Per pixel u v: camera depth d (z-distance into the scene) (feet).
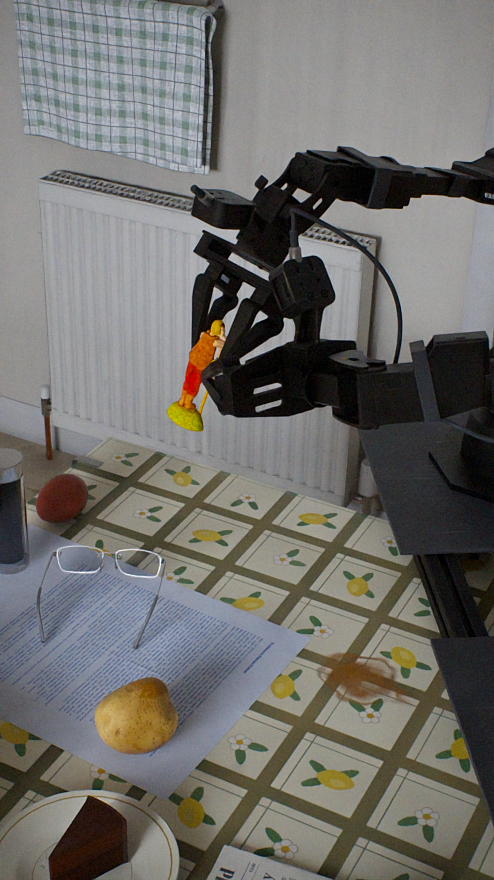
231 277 4.275
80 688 4.634
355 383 3.704
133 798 4.107
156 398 9.617
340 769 4.327
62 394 10.064
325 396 3.715
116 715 4.282
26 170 9.654
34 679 4.669
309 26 8.089
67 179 9.237
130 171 9.215
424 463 5.733
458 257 8.313
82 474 5.865
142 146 8.766
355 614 5.041
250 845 4.038
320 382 3.718
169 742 4.412
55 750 4.378
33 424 10.755
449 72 7.799
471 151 7.955
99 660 4.767
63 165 9.471
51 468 10.505
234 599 5.102
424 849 4.052
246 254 4.156
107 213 9.058
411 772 4.324
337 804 4.193
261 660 4.790
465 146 7.959
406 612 5.060
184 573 5.241
